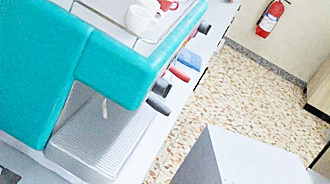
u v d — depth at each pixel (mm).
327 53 5235
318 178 3685
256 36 5365
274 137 4205
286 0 5030
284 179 1984
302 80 5425
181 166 2169
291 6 5140
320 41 5204
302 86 5452
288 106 4891
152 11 1258
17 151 1359
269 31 5162
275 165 2042
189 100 4041
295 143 4296
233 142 2036
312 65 5329
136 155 1589
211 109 4091
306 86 5440
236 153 1976
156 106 1373
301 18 5161
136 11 1210
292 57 5352
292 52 5330
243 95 4611
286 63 5396
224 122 4012
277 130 4341
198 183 1951
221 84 4584
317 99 4869
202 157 1997
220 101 4288
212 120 3946
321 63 5294
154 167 3105
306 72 5377
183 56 2341
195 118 3846
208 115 3983
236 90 4630
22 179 1285
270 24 5108
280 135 4288
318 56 5273
